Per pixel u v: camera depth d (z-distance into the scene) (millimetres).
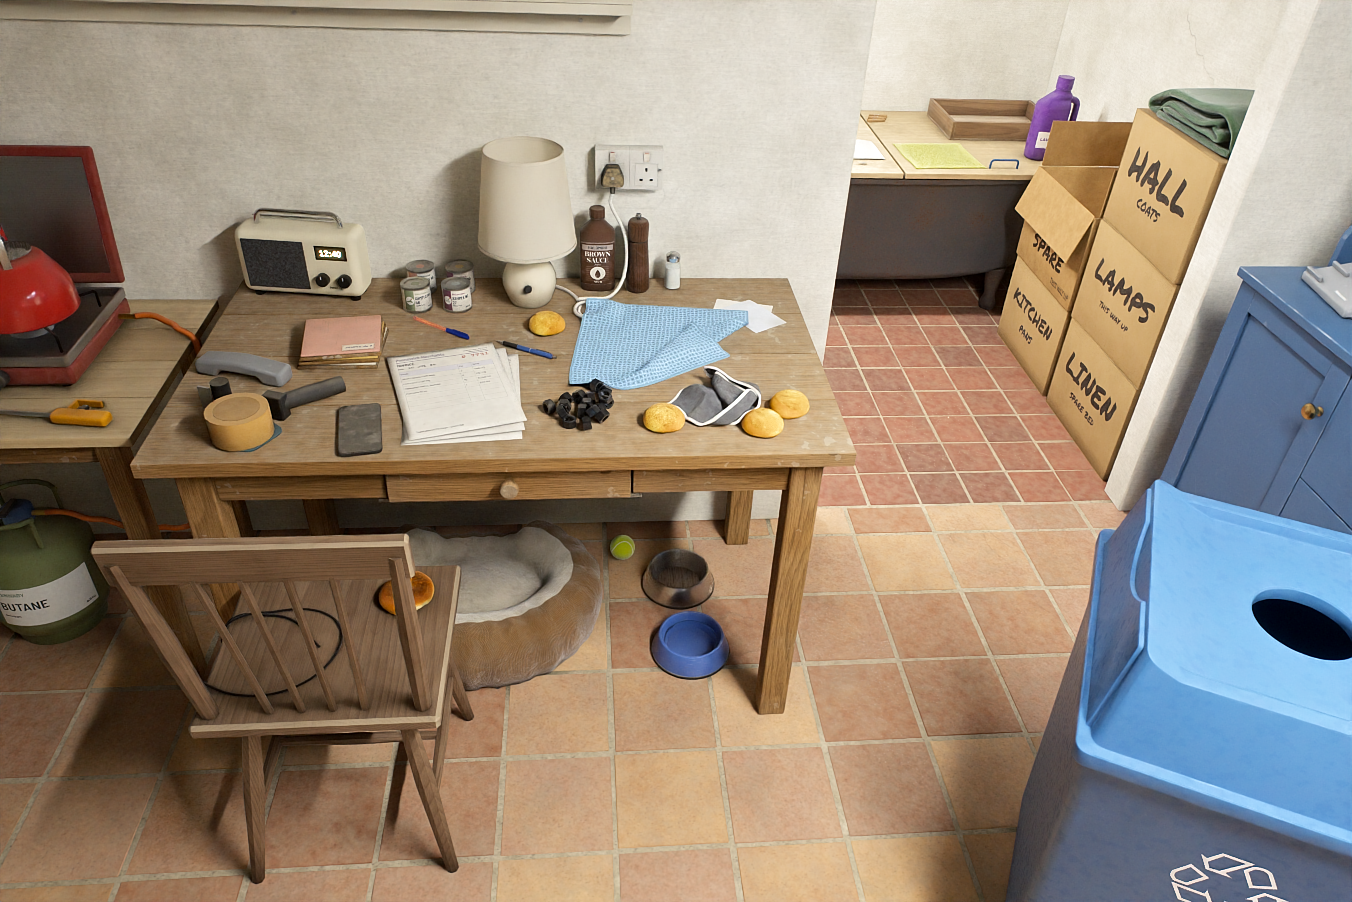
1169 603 1341
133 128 2006
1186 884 1395
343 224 2081
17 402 1860
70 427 1803
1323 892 1302
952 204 3537
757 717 2208
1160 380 2656
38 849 1876
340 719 1604
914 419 3231
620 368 1947
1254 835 1295
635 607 2472
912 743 2169
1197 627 1330
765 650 2108
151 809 1956
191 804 1969
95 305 2065
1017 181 3481
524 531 2450
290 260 2067
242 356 1852
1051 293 3303
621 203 2191
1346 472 1905
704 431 1787
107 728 2107
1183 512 1521
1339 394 1920
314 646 1483
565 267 2270
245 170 2075
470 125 2062
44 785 1988
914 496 2893
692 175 2168
